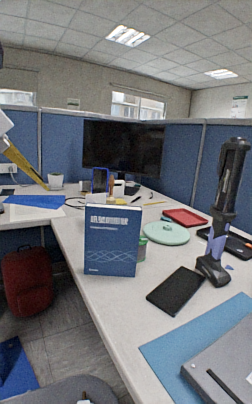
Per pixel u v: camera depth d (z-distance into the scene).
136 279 0.486
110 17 2.497
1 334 1.007
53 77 4.107
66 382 0.471
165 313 0.391
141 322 0.366
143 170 1.185
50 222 0.777
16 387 0.759
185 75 4.664
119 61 4.183
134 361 0.292
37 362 0.897
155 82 5.305
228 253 0.637
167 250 0.629
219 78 4.565
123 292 0.439
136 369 0.280
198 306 0.414
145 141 1.140
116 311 0.387
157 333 0.345
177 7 2.136
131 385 0.258
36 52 3.801
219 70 4.153
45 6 2.261
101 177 1.039
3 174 1.161
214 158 0.992
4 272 1.014
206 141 1.026
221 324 0.367
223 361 0.276
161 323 0.367
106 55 3.895
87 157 1.261
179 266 0.552
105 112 4.895
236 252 0.614
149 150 1.146
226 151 0.442
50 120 1.205
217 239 0.481
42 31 2.948
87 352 0.985
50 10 2.356
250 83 4.399
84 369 0.897
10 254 1.080
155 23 2.557
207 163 1.032
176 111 5.915
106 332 0.339
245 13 2.018
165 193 1.344
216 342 0.309
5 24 2.682
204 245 0.679
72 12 2.406
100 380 0.498
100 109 4.813
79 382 0.476
